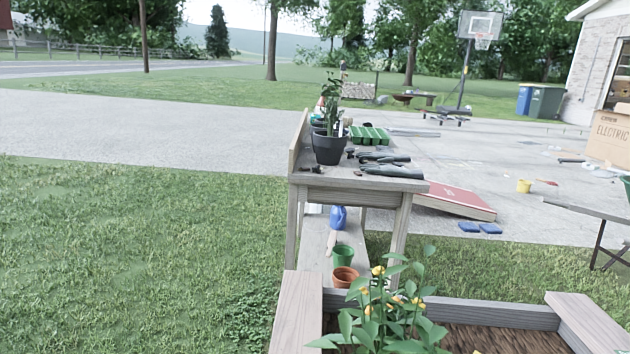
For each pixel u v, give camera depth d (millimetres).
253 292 2061
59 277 2066
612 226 3416
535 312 1242
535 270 2499
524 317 1249
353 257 2180
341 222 2396
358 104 11723
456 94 19922
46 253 2267
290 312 1082
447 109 10960
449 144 6601
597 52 10288
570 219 3509
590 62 10527
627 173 5317
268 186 3759
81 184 3441
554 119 11375
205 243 2537
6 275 2022
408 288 906
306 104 10740
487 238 2972
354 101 12531
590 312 1188
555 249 2848
